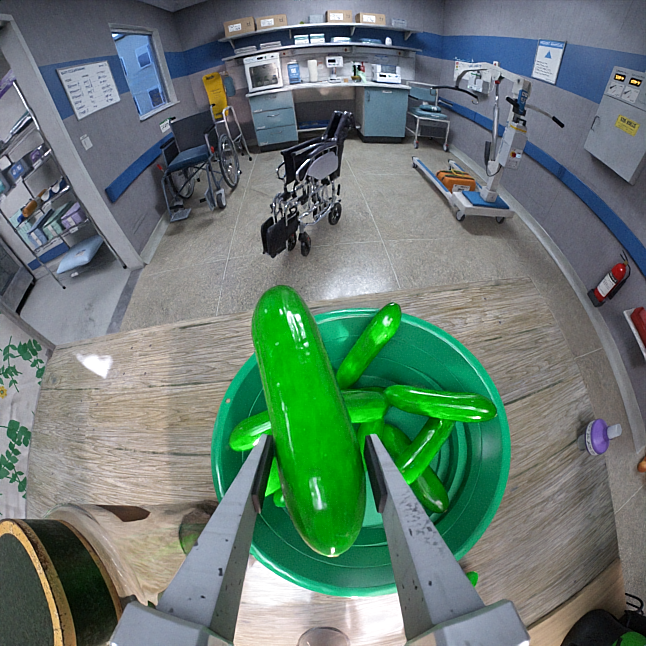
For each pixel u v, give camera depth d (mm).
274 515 251
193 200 2337
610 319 1016
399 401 296
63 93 555
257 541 211
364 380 377
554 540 181
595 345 1094
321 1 1362
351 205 1978
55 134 672
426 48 1872
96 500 270
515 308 426
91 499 269
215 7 1245
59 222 1312
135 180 1578
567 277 1430
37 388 383
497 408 266
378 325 324
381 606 190
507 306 430
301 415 92
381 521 264
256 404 323
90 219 1342
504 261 1548
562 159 1120
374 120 2561
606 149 626
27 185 1123
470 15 1019
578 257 1281
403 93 2203
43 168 1096
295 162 1173
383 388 337
